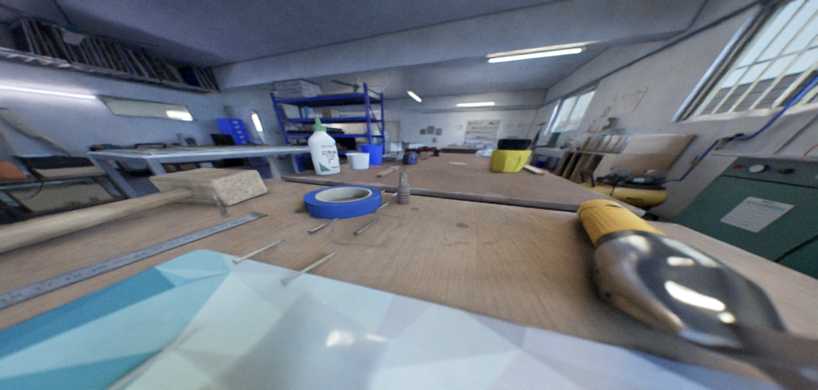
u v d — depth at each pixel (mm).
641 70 2521
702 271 82
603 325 98
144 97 4022
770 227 836
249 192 291
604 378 74
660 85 2207
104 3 2339
